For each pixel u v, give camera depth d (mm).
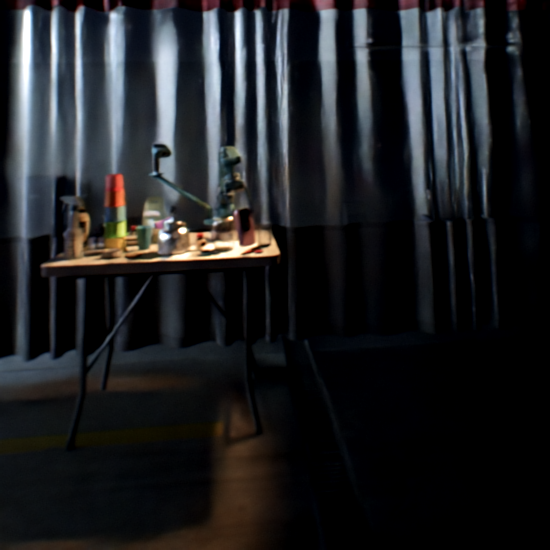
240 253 1827
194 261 1757
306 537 1305
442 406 1936
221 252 1853
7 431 1840
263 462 1621
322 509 1406
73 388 2161
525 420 1824
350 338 2640
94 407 1996
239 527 1346
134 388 2147
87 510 1424
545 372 2197
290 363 2362
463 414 1875
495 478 1515
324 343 2582
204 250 1867
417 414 1884
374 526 1337
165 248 1829
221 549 1274
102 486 1525
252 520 1370
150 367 2350
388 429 1790
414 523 1344
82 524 1371
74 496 1484
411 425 1811
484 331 2689
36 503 1458
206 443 1733
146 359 2441
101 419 1906
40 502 1462
